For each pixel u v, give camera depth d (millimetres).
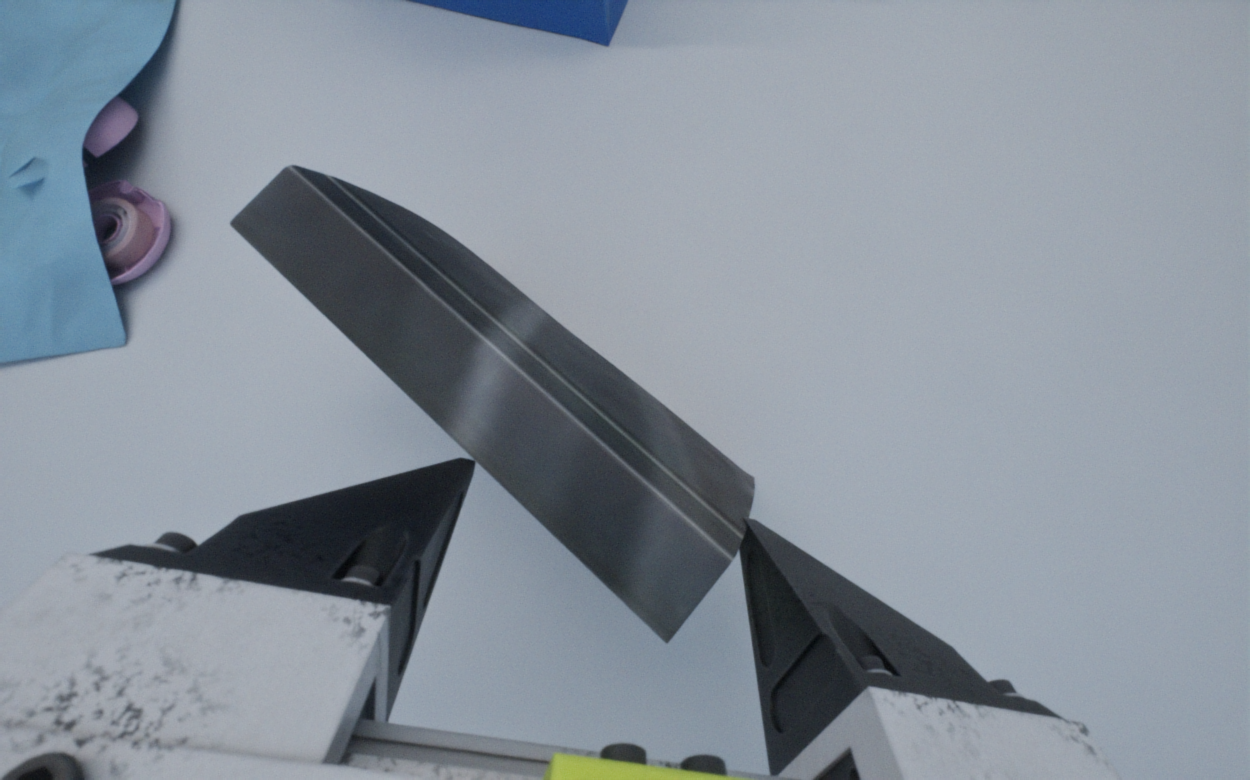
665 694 217
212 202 290
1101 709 206
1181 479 224
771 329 251
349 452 251
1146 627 211
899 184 265
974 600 218
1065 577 218
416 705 223
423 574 97
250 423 258
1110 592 215
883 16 289
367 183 286
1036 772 81
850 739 86
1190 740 201
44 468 259
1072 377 237
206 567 75
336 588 77
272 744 58
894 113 275
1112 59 273
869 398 240
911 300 250
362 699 71
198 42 318
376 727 75
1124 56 273
